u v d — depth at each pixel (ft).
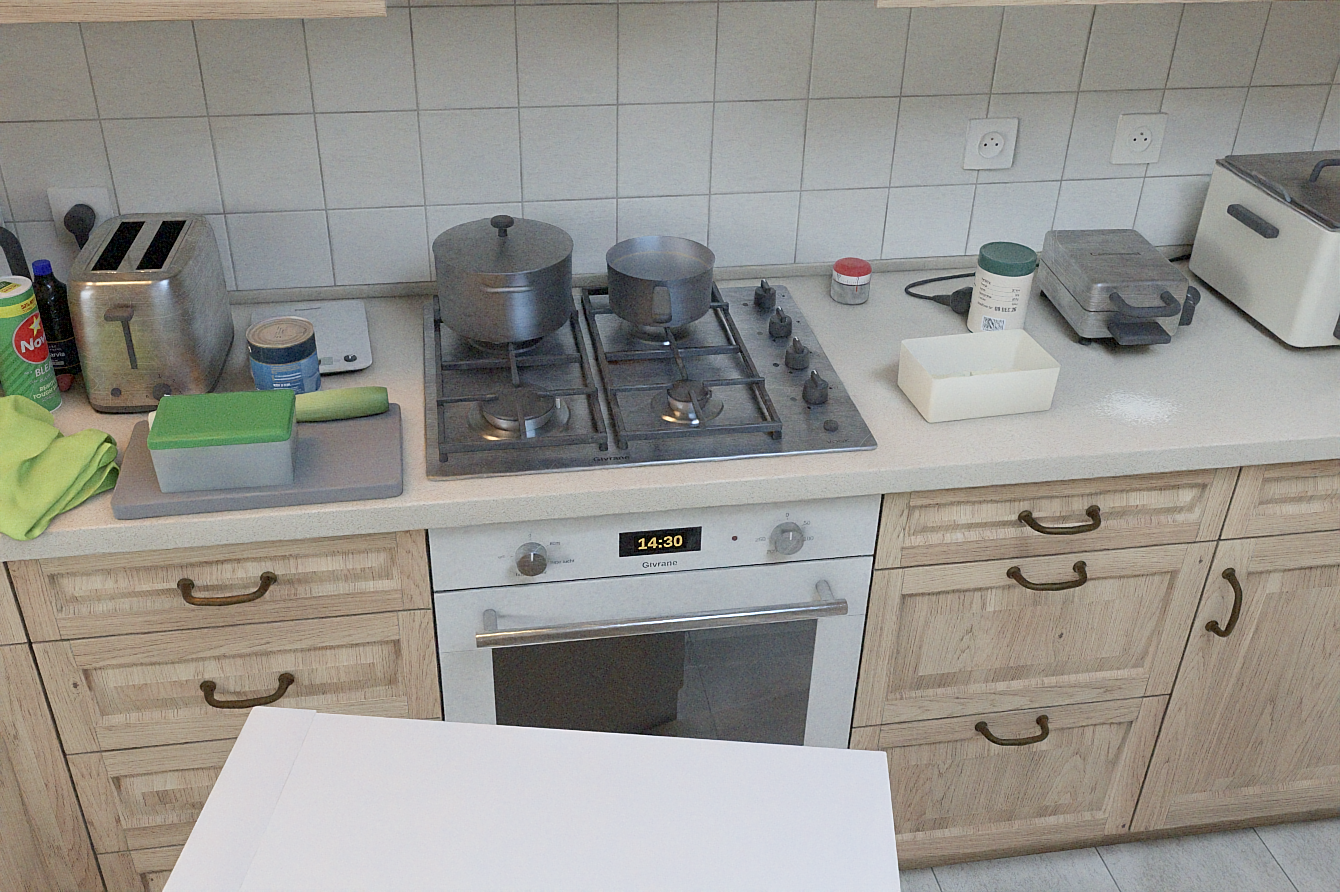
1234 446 5.688
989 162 6.888
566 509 5.275
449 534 5.336
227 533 5.068
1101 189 7.123
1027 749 6.653
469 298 5.934
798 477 5.384
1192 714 6.710
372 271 6.672
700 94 6.465
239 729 5.708
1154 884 7.266
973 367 6.124
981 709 6.428
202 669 5.520
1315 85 7.004
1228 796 7.125
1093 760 6.779
